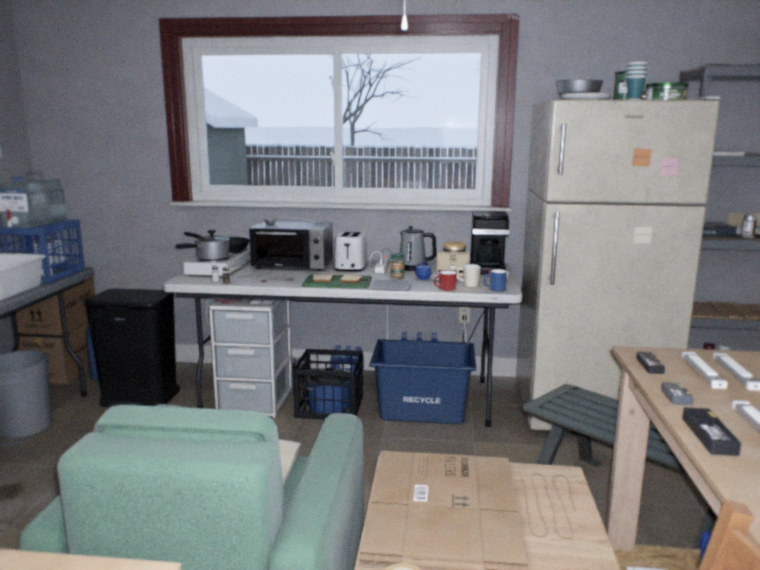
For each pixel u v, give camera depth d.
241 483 1.385
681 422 1.474
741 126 3.501
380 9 3.548
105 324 3.378
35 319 3.743
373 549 1.649
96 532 1.451
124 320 3.360
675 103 2.751
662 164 2.816
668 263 2.921
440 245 3.840
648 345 3.024
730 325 3.417
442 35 3.580
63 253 3.541
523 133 3.630
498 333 3.937
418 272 3.325
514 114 3.610
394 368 3.268
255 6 3.614
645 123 2.783
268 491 1.413
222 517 1.407
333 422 2.034
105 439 1.503
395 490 1.917
